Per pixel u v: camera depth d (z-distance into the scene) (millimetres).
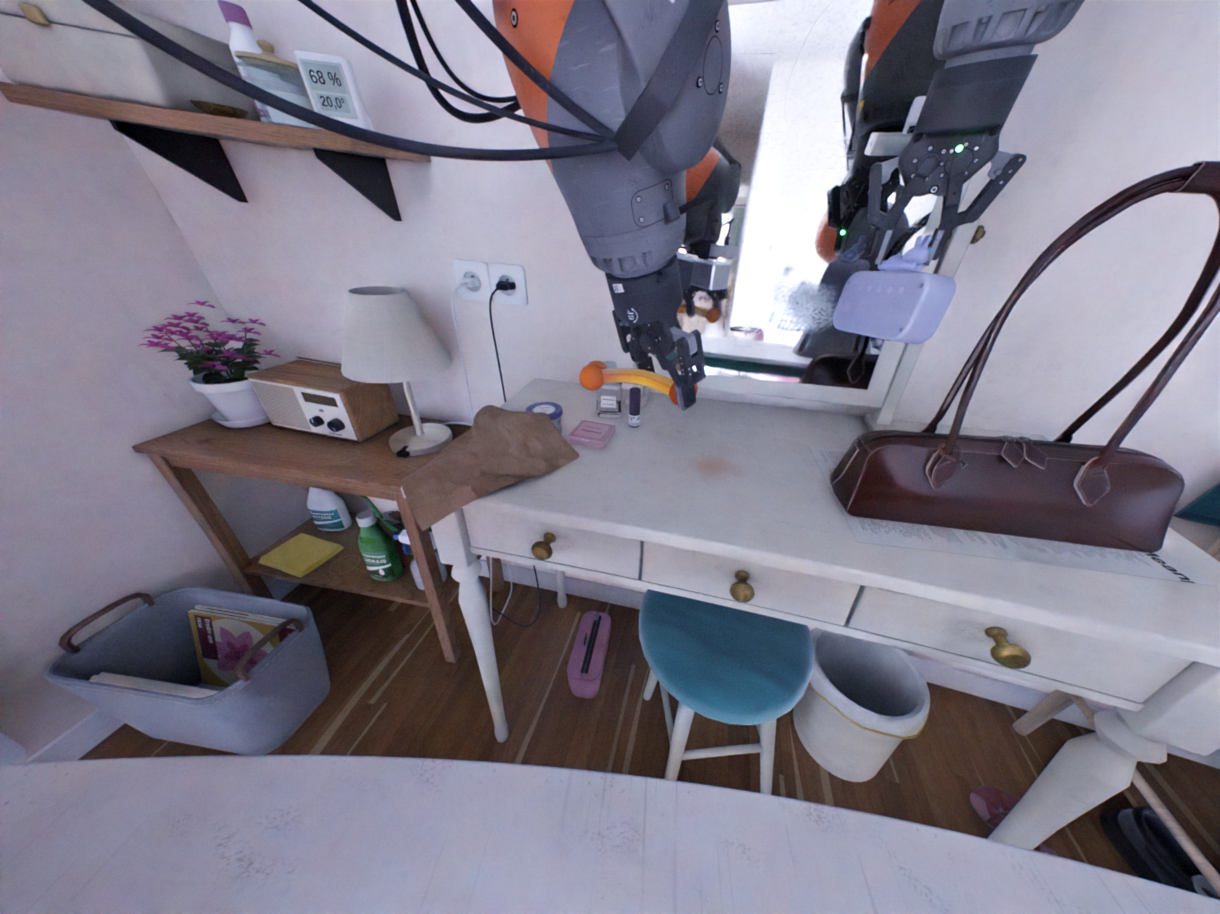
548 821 289
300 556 1184
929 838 294
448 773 310
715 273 429
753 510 589
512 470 645
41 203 870
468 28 717
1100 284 697
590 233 372
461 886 267
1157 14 576
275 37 794
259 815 297
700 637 752
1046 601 481
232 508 1192
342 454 956
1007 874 285
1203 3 570
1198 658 458
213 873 278
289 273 1018
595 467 670
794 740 1041
